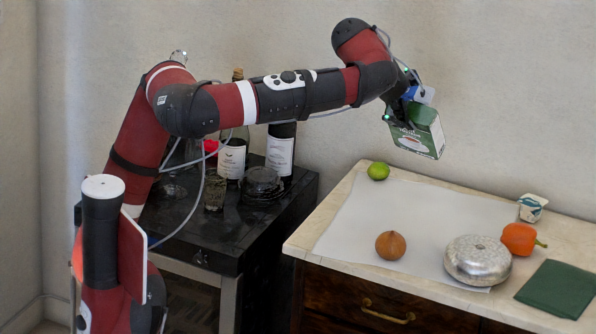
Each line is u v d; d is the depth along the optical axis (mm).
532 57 3325
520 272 3213
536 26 3287
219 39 3688
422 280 3155
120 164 2826
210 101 2647
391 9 3431
